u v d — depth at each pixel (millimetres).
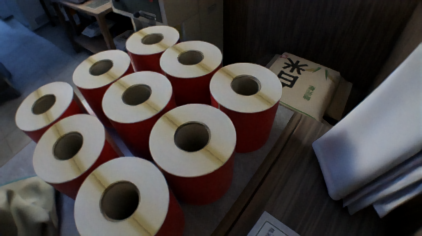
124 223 186
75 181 219
